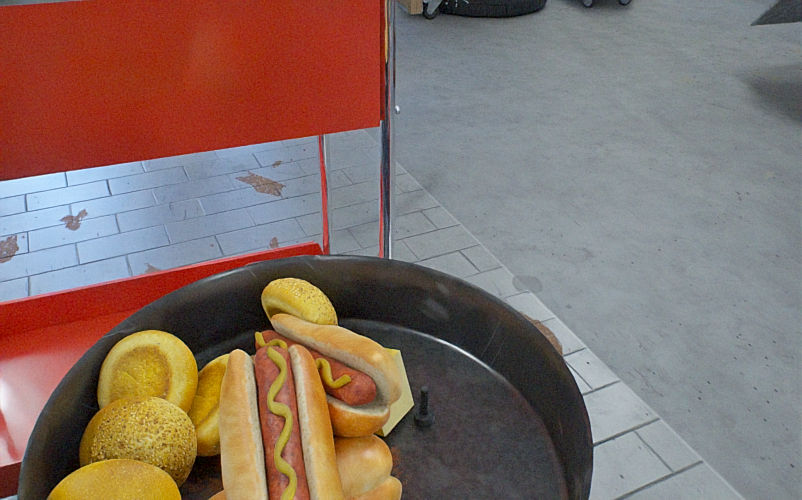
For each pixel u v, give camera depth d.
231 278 0.588
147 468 0.380
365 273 0.613
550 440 0.527
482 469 0.506
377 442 0.456
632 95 2.485
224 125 0.741
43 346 1.113
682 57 2.854
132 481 0.370
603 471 1.104
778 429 1.183
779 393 1.255
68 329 1.149
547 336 1.376
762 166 2.025
